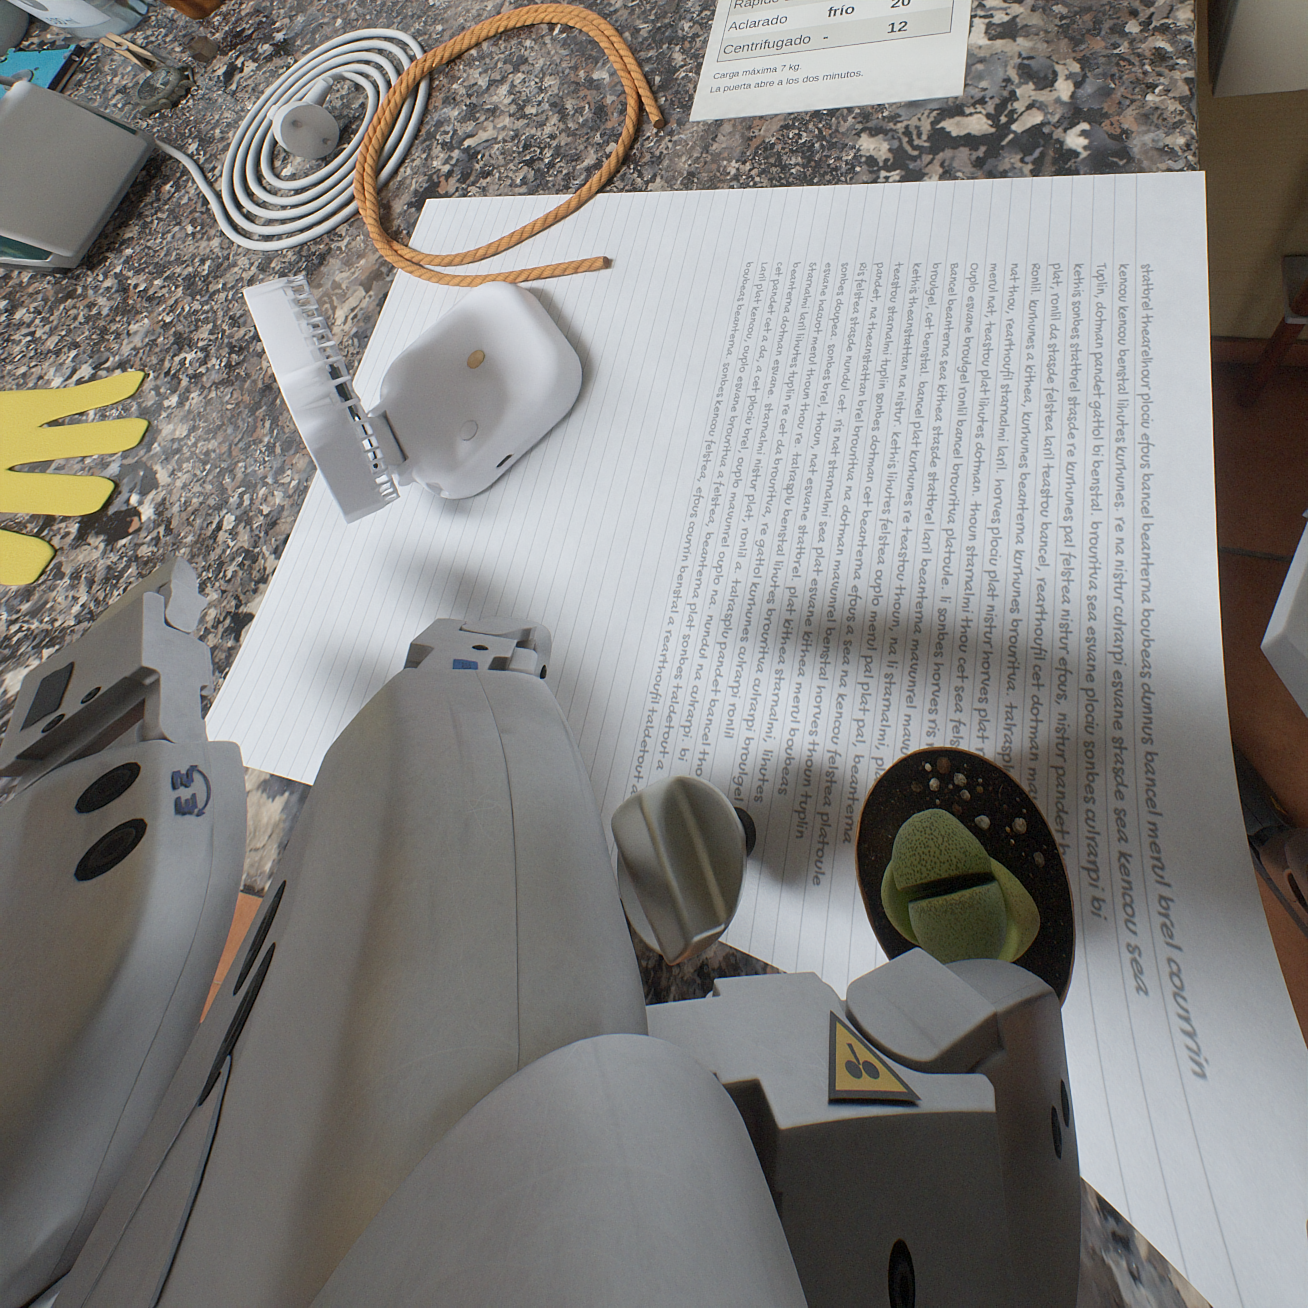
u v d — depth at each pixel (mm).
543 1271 65
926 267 336
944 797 212
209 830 214
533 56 499
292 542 400
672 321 372
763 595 302
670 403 353
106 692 236
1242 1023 219
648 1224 67
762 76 418
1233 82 434
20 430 513
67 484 477
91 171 568
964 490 291
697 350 360
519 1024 85
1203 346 283
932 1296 108
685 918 209
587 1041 78
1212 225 807
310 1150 81
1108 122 334
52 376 532
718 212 390
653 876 214
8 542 469
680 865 220
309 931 97
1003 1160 125
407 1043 84
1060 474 282
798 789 270
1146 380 285
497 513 362
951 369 313
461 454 354
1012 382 302
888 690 273
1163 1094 220
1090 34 356
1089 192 323
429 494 381
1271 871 683
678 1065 80
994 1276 111
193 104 629
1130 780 239
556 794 112
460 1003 86
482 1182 70
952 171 352
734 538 316
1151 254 303
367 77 558
